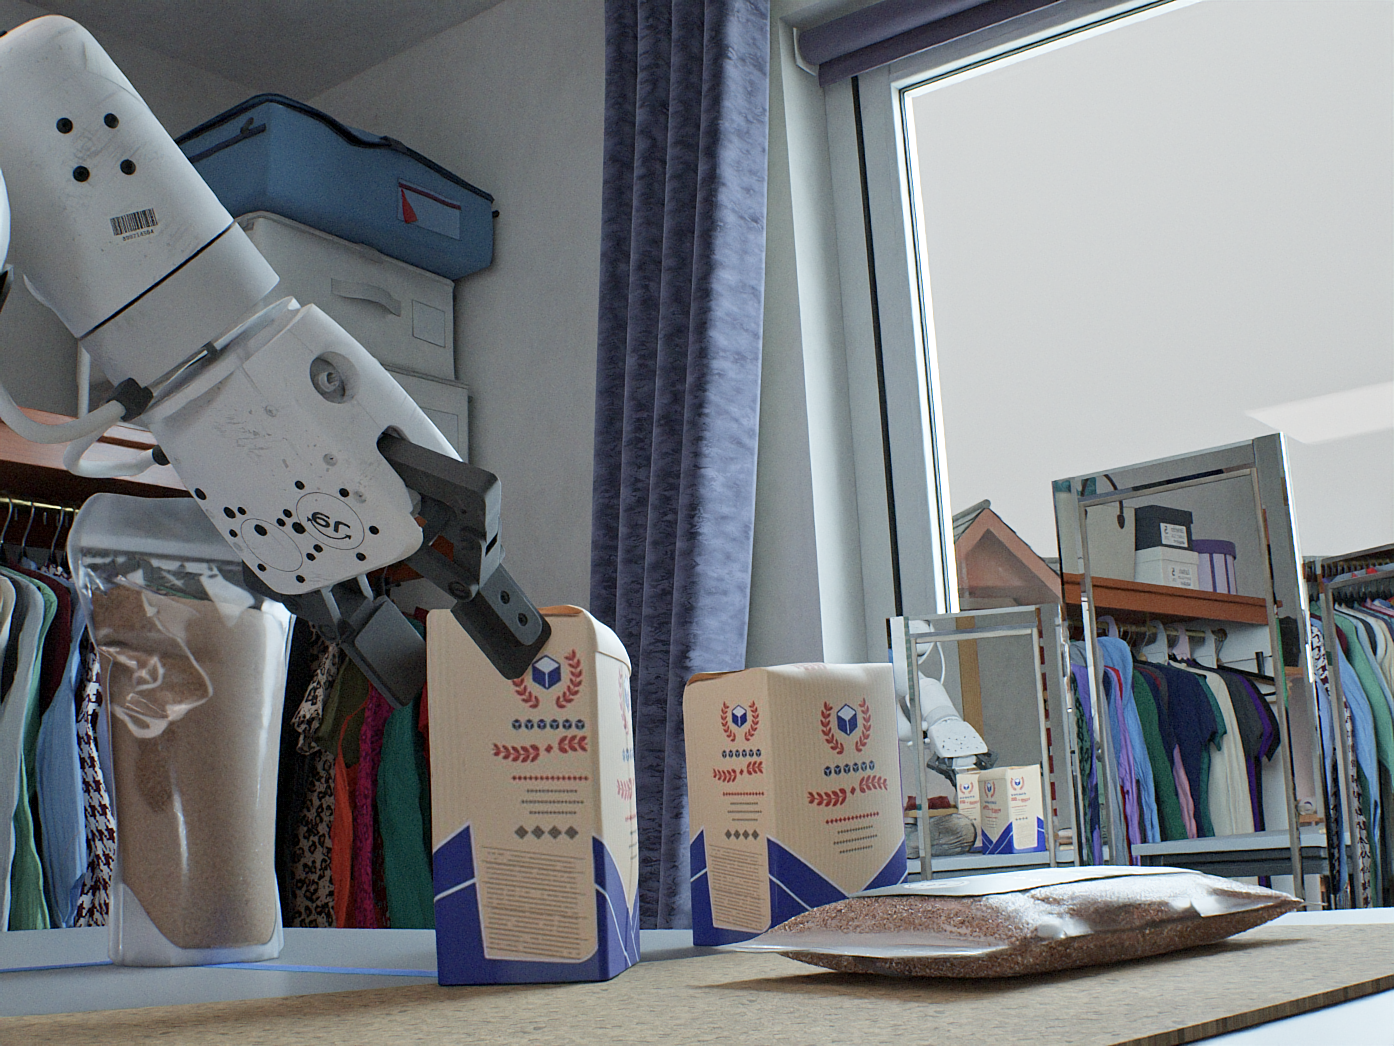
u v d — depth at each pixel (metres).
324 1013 0.532
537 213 2.551
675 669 2.050
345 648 0.659
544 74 2.584
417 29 2.746
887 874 0.874
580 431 2.433
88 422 0.548
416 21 2.717
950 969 0.538
